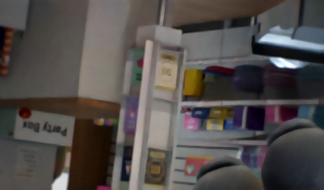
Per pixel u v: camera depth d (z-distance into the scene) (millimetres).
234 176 163
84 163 8340
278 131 156
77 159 8299
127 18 5051
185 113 7473
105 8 4970
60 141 5773
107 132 8490
